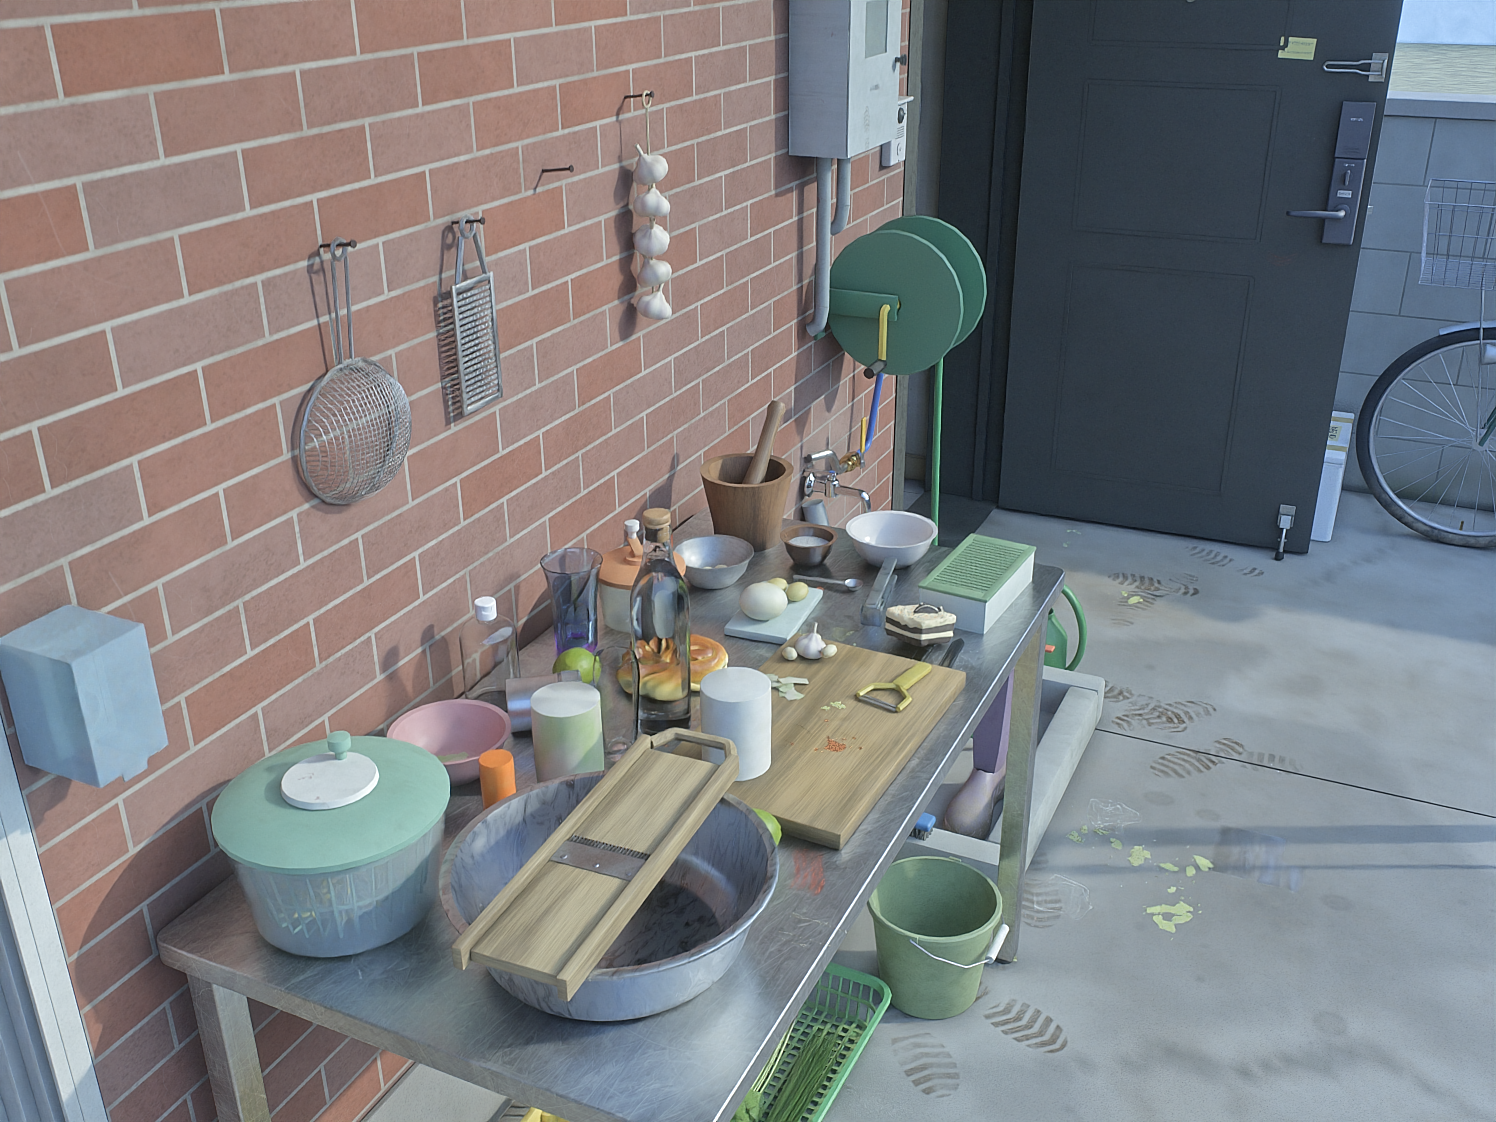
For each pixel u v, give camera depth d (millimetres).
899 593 2224
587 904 1354
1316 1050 2399
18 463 1281
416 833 1439
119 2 1292
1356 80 3646
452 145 1758
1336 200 3746
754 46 2453
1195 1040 2423
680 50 2225
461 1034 1369
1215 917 2713
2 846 1337
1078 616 3383
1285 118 3746
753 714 1680
